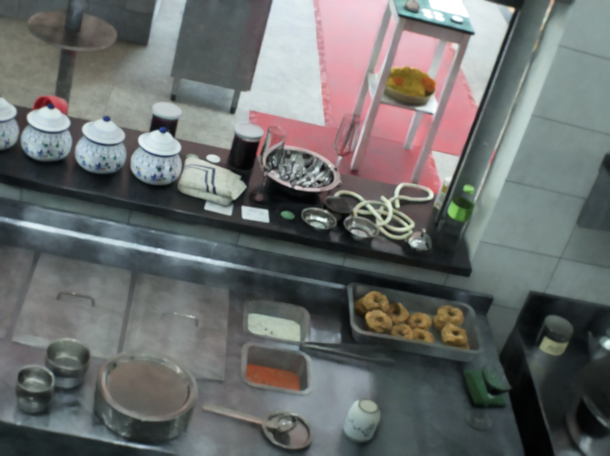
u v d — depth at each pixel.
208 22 5.095
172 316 2.403
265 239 2.647
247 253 2.639
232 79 5.274
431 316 2.692
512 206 2.605
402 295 2.664
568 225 2.642
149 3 5.736
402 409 2.335
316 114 5.658
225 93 5.592
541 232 2.653
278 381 2.396
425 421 2.317
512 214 2.619
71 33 4.275
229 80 5.277
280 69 6.075
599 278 2.742
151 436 2.024
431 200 2.940
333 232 2.647
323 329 2.525
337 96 5.936
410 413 2.329
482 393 2.418
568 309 2.767
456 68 4.870
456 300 2.739
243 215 2.605
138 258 2.580
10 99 4.918
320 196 2.792
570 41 2.351
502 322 2.819
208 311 2.456
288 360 2.421
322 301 2.627
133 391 2.070
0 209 2.550
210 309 2.464
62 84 4.421
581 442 2.376
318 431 2.200
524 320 2.784
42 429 1.992
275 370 2.428
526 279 2.737
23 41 5.524
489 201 2.650
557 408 2.513
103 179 2.580
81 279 2.431
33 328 2.232
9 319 2.238
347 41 6.766
